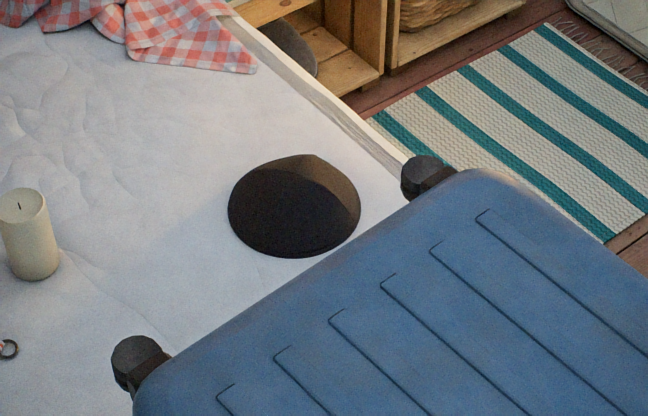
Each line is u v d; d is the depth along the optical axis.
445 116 2.331
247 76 1.567
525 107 2.359
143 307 1.293
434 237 1.035
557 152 2.272
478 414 0.909
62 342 1.252
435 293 0.991
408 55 2.399
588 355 0.951
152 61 1.584
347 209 1.364
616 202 2.185
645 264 2.088
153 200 1.406
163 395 0.912
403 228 1.041
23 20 1.626
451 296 0.990
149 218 1.388
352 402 0.910
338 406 0.906
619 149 2.284
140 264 1.336
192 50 1.598
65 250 1.344
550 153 2.269
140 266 1.334
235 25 1.642
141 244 1.357
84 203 1.396
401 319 0.971
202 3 1.655
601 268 1.016
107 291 1.306
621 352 0.954
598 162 2.257
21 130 1.483
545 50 2.489
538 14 2.588
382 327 0.965
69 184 1.416
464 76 2.418
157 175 1.431
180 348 1.256
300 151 1.465
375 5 2.251
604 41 2.530
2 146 1.460
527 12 2.591
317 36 2.432
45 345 1.248
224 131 1.490
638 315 0.982
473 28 2.482
